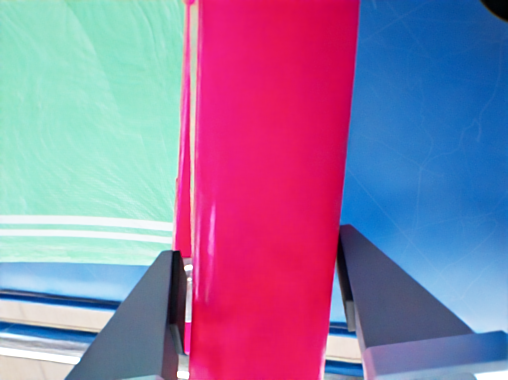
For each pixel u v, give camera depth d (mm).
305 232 208
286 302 212
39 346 549
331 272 215
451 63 323
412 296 198
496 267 368
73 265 459
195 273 210
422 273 382
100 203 410
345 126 204
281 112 197
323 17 194
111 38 356
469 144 339
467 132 337
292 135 200
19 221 437
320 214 208
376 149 354
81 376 193
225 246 206
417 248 375
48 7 359
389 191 363
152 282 220
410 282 202
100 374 193
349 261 214
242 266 207
